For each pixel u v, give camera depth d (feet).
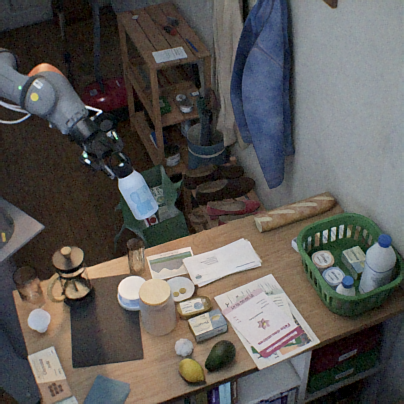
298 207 7.337
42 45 15.403
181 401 6.185
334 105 6.989
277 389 6.796
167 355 6.153
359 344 7.025
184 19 11.166
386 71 5.834
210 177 10.015
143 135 12.264
